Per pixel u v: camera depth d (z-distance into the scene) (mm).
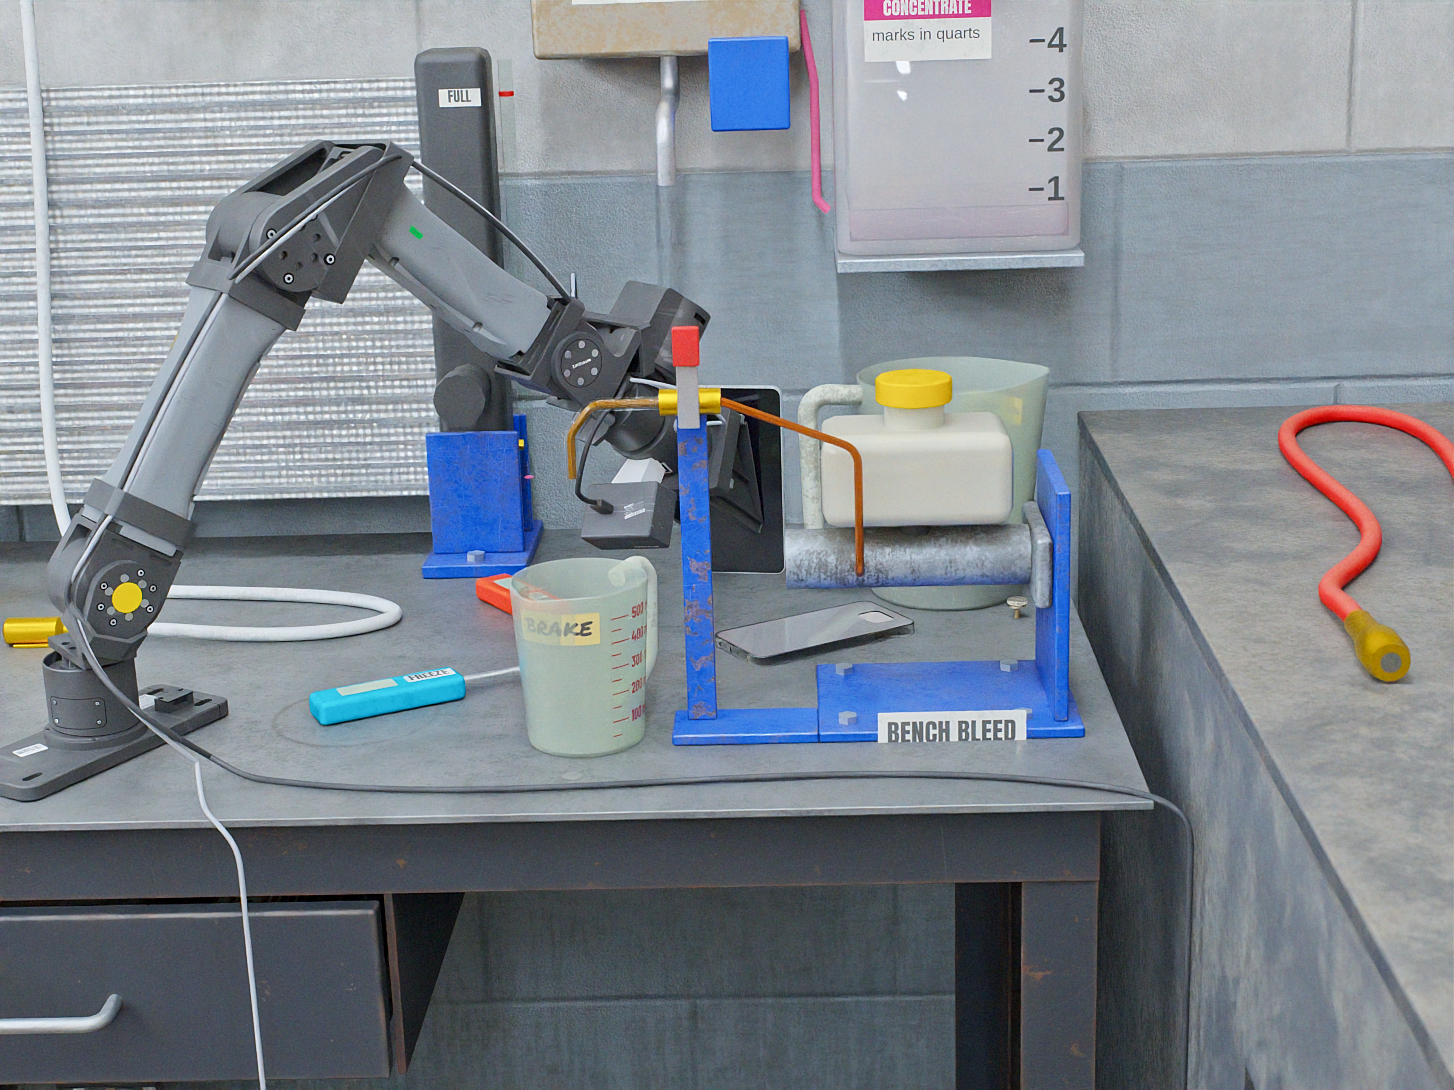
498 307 1620
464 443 1889
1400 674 1271
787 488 2034
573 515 2046
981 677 1587
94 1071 1473
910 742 1491
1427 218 1952
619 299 1745
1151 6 1906
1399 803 1110
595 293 1988
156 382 1512
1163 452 1812
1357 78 1920
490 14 1921
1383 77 1919
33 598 1870
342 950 1444
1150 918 1611
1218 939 1343
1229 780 1296
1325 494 1658
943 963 2166
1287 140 1936
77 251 1867
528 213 1969
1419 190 1945
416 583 1878
